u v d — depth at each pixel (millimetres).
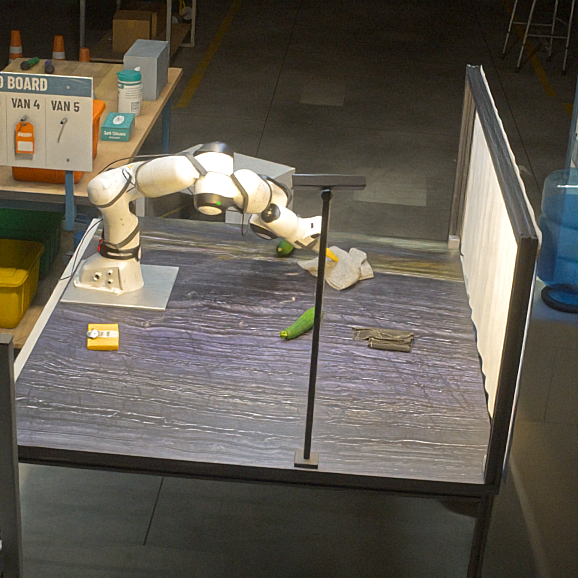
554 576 4030
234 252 4308
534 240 2796
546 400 3767
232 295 3986
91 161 4609
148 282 4013
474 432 3292
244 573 4057
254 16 11846
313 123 8718
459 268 4302
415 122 8901
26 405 3276
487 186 3848
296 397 3408
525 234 2815
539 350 3699
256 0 12560
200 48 10542
